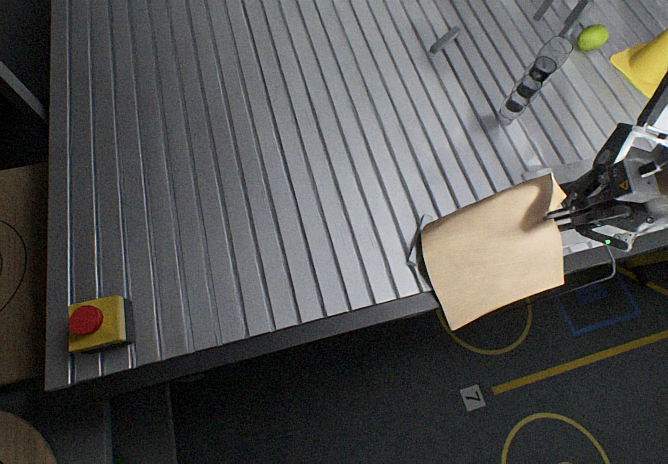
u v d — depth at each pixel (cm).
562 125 80.1
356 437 123.0
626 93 84.9
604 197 49.9
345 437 122.8
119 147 72.6
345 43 85.8
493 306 64.9
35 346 74.1
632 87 85.8
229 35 84.7
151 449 108.2
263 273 64.4
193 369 56.9
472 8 93.7
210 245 64.6
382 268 64.8
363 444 122.3
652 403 132.8
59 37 81.3
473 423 126.8
